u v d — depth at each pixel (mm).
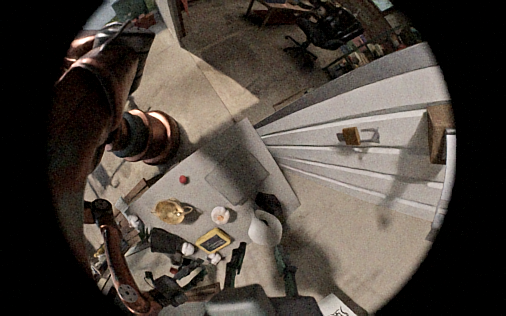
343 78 153
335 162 312
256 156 373
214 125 1142
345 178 298
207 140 1130
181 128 1063
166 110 1014
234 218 361
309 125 351
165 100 1004
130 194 581
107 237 84
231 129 353
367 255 102
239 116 1198
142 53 77
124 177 876
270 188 387
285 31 1327
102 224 105
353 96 158
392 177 132
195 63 1058
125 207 548
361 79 121
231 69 1159
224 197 352
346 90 164
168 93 1007
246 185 354
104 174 758
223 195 338
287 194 404
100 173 728
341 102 193
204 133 1121
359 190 254
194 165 329
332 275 123
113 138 340
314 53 1461
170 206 292
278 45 1294
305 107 301
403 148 95
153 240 218
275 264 249
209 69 1102
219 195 348
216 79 1127
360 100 149
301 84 1376
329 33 870
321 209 348
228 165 340
